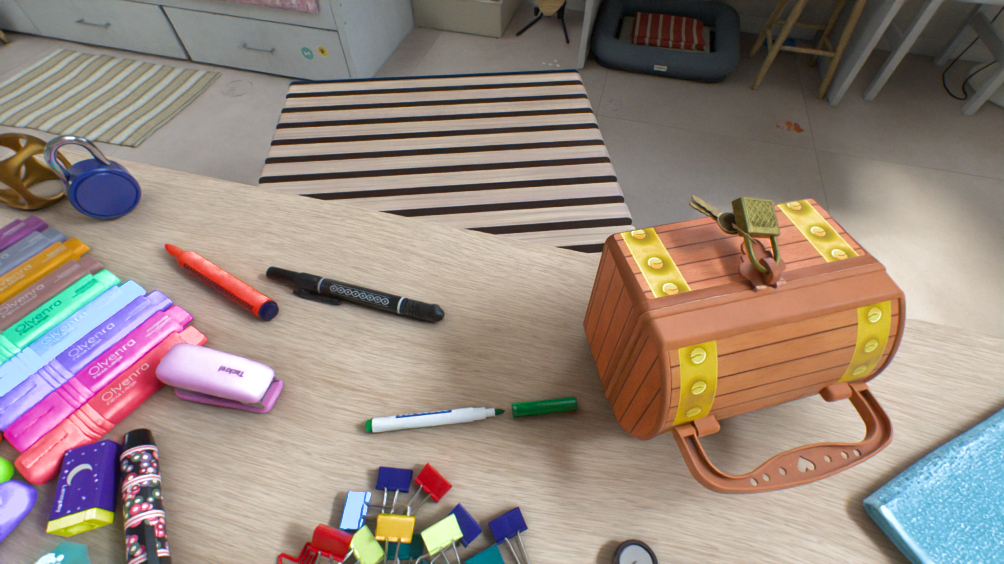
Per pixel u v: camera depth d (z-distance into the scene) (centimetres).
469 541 25.3
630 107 181.7
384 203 84.2
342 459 28.5
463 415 29.4
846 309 22.9
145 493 25.7
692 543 26.1
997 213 149.1
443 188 87.8
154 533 24.4
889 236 142.4
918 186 156.4
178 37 190.1
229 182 43.3
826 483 28.1
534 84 109.7
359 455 28.7
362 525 25.8
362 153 93.0
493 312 35.1
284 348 33.0
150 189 42.6
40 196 41.8
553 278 37.1
